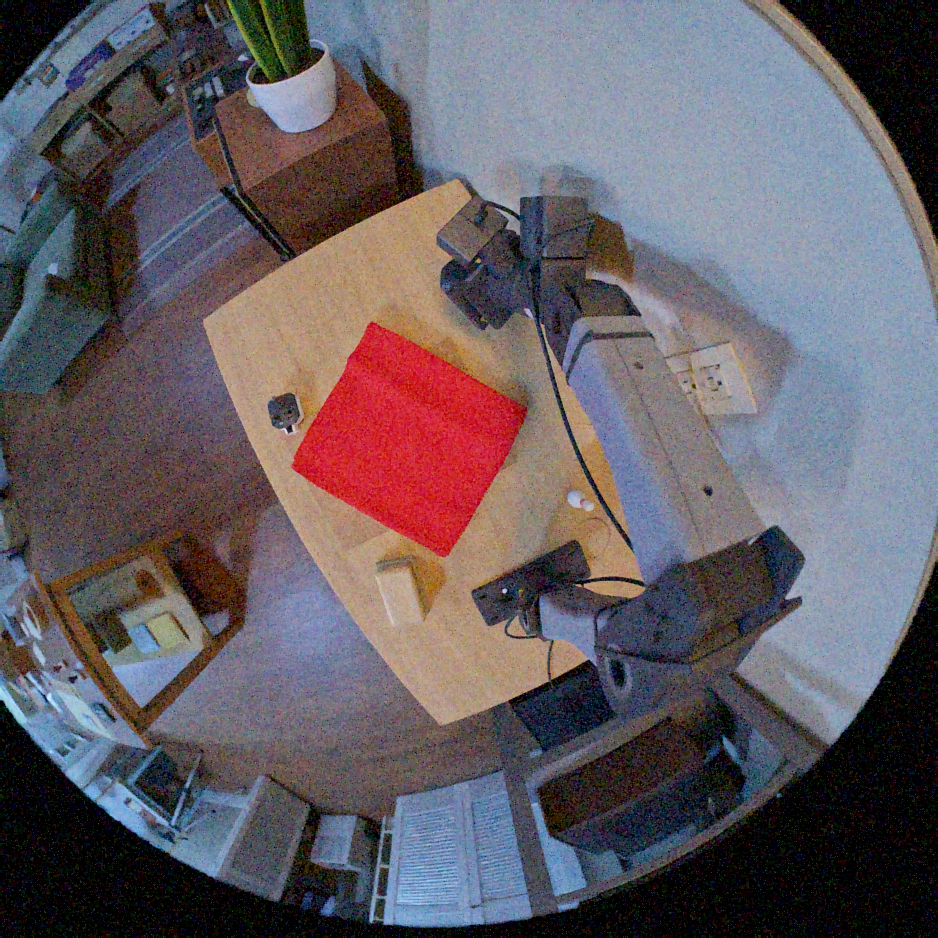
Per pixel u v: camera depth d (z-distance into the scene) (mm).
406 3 285
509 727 523
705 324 246
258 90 364
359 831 1039
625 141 212
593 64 177
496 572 495
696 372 280
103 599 940
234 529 1301
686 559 114
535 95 263
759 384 210
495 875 453
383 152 576
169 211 1370
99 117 1014
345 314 513
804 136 74
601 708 636
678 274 249
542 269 285
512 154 374
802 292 136
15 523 1189
